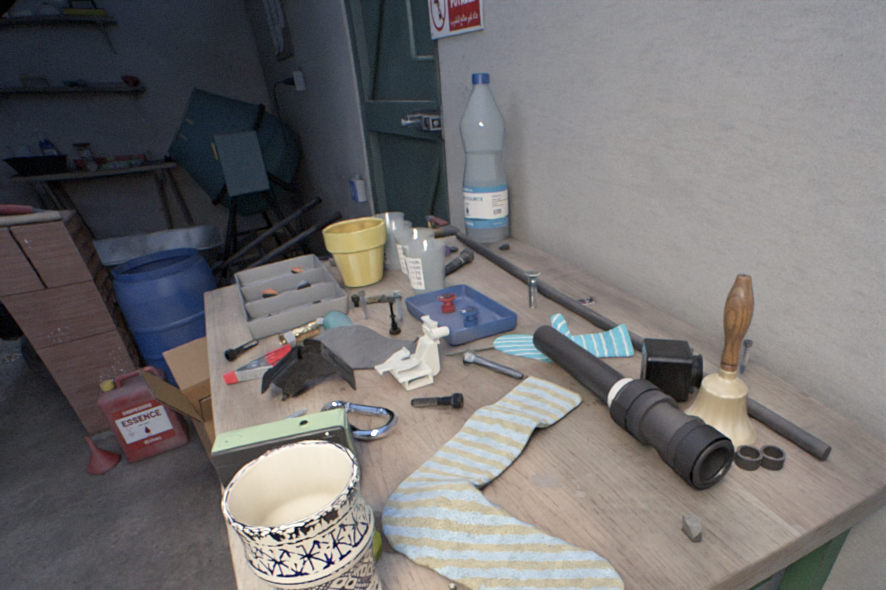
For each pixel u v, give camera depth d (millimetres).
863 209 483
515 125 936
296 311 705
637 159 718
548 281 859
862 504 482
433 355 598
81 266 1627
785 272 597
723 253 664
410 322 731
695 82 578
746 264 641
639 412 485
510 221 1093
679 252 729
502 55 878
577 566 396
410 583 391
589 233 884
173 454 1906
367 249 795
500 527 417
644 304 794
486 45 907
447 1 952
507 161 1011
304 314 715
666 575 405
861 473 506
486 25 880
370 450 508
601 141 763
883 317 515
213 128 2470
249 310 746
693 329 733
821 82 458
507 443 502
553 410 547
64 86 2874
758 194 580
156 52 3003
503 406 549
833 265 540
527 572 391
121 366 1889
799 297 595
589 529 438
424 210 1612
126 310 1795
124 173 3266
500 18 837
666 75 608
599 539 430
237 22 3122
